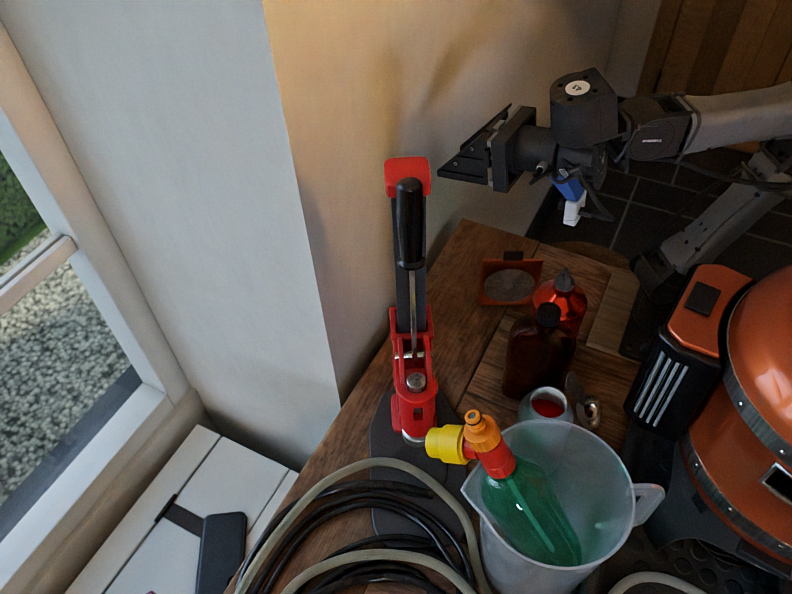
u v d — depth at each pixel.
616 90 2.686
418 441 0.818
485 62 1.175
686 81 2.527
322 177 0.759
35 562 1.099
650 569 0.828
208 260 0.930
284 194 0.736
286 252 0.820
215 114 0.693
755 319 0.642
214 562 1.146
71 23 0.697
